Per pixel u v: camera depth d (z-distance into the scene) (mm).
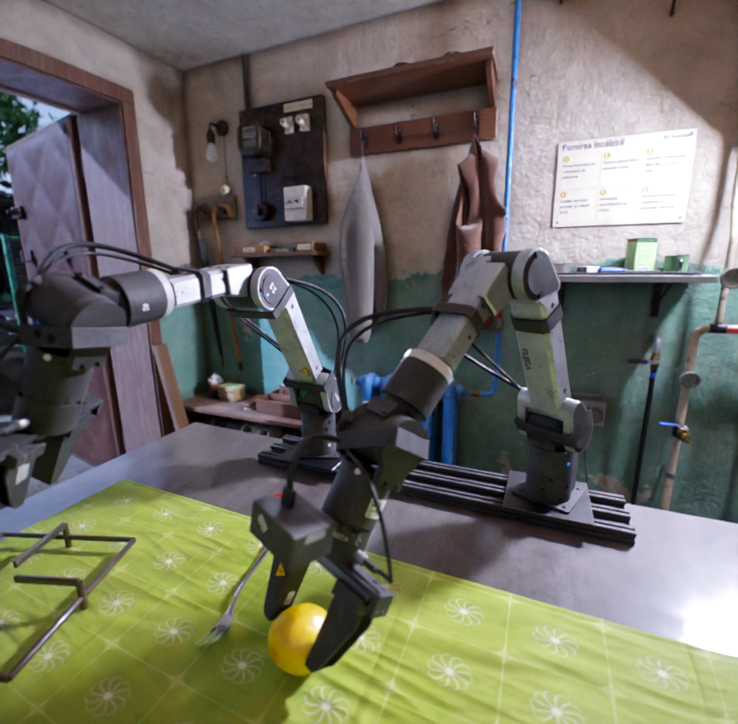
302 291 2033
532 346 561
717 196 1334
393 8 1564
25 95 1621
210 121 2035
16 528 631
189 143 2114
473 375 1786
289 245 2007
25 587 510
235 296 571
